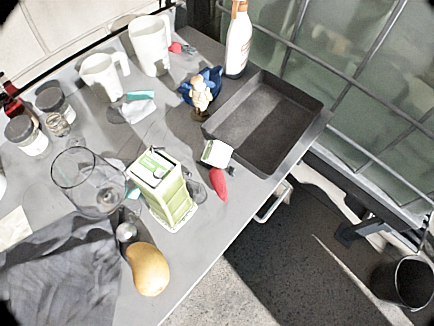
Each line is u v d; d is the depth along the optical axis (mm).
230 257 1314
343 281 1280
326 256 1345
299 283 1267
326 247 1370
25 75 570
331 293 1247
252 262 1308
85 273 439
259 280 1265
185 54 768
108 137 597
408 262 1188
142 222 501
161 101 664
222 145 514
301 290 1250
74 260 446
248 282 1257
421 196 758
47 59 598
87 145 582
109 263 451
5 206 489
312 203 1499
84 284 431
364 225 1177
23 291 405
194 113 632
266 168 579
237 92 635
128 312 417
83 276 437
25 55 538
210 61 758
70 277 434
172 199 383
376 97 655
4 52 482
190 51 760
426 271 1104
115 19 692
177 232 496
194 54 770
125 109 617
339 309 1207
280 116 661
